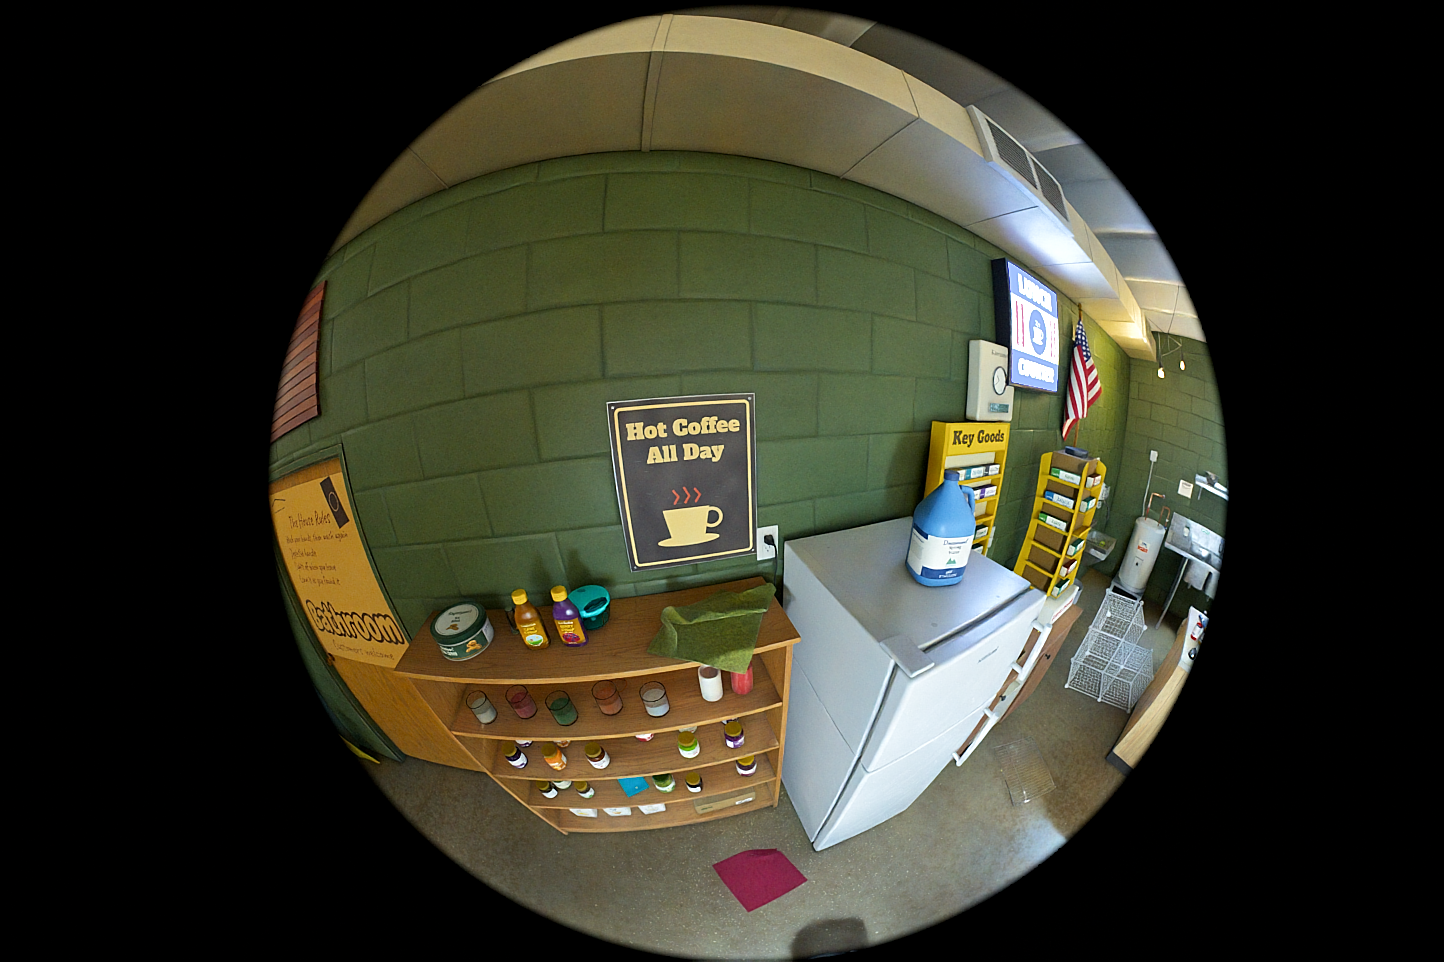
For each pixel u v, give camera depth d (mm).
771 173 713
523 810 953
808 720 939
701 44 241
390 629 760
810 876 791
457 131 235
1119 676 1249
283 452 351
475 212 505
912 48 301
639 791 968
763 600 935
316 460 465
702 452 900
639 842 957
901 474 1145
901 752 596
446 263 529
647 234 690
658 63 269
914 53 327
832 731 769
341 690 595
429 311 552
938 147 497
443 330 589
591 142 503
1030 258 990
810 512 1068
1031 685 1332
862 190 795
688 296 776
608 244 670
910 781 774
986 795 980
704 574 1021
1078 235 664
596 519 869
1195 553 1160
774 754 1059
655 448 859
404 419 605
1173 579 1485
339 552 614
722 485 945
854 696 656
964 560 700
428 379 607
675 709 858
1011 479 1414
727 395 876
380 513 627
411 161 220
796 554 934
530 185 536
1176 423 1461
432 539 716
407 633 734
